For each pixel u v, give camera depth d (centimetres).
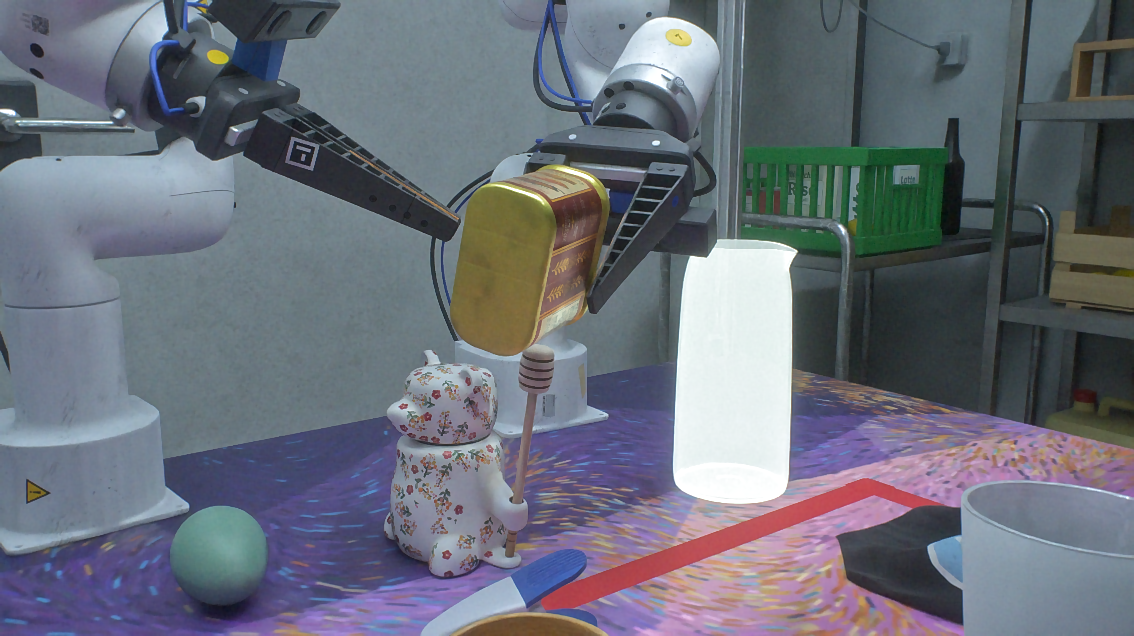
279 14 51.2
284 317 159.3
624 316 221.9
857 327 282.2
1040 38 233.1
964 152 251.0
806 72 252.6
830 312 275.3
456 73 174.1
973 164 249.5
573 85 81.9
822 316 273.0
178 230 74.4
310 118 60.4
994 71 242.6
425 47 169.2
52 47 53.2
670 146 65.3
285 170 55.5
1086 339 232.6
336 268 164.1
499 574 65.6
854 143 270.9
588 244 56.9
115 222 71.4
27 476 69.7
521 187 51.7
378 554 68.7
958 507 73.7
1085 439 95.8
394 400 175.3
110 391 73.5
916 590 62.1
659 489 81.6
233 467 86.9
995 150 244.6
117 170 72.1
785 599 62.2
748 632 58.0
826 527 73.7
